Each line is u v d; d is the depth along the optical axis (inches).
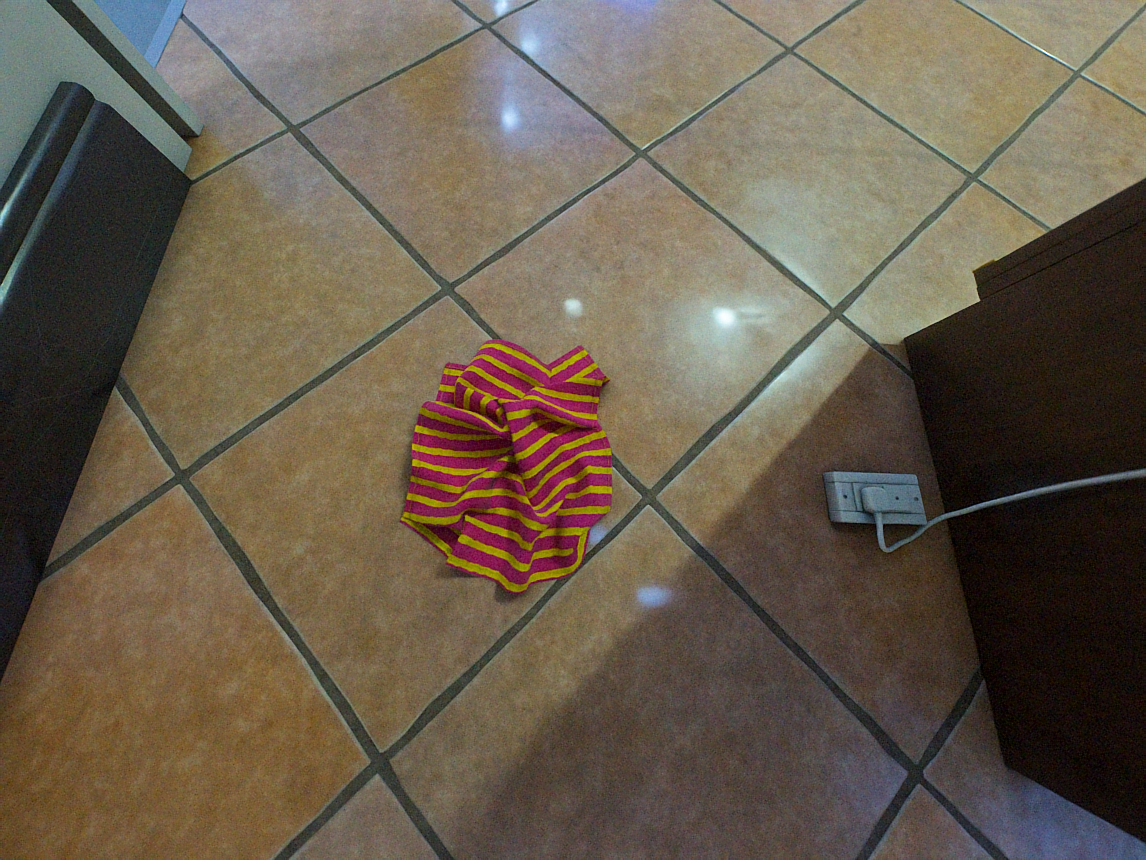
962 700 16.66
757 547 17.99
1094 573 13.58
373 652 16.12
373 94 24.80
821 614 17.31
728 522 18.25
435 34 26.59
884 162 25.11
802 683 16.51
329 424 18.72
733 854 14.79
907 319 21.84
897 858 14.97
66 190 16.67
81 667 15.53
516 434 16.85
